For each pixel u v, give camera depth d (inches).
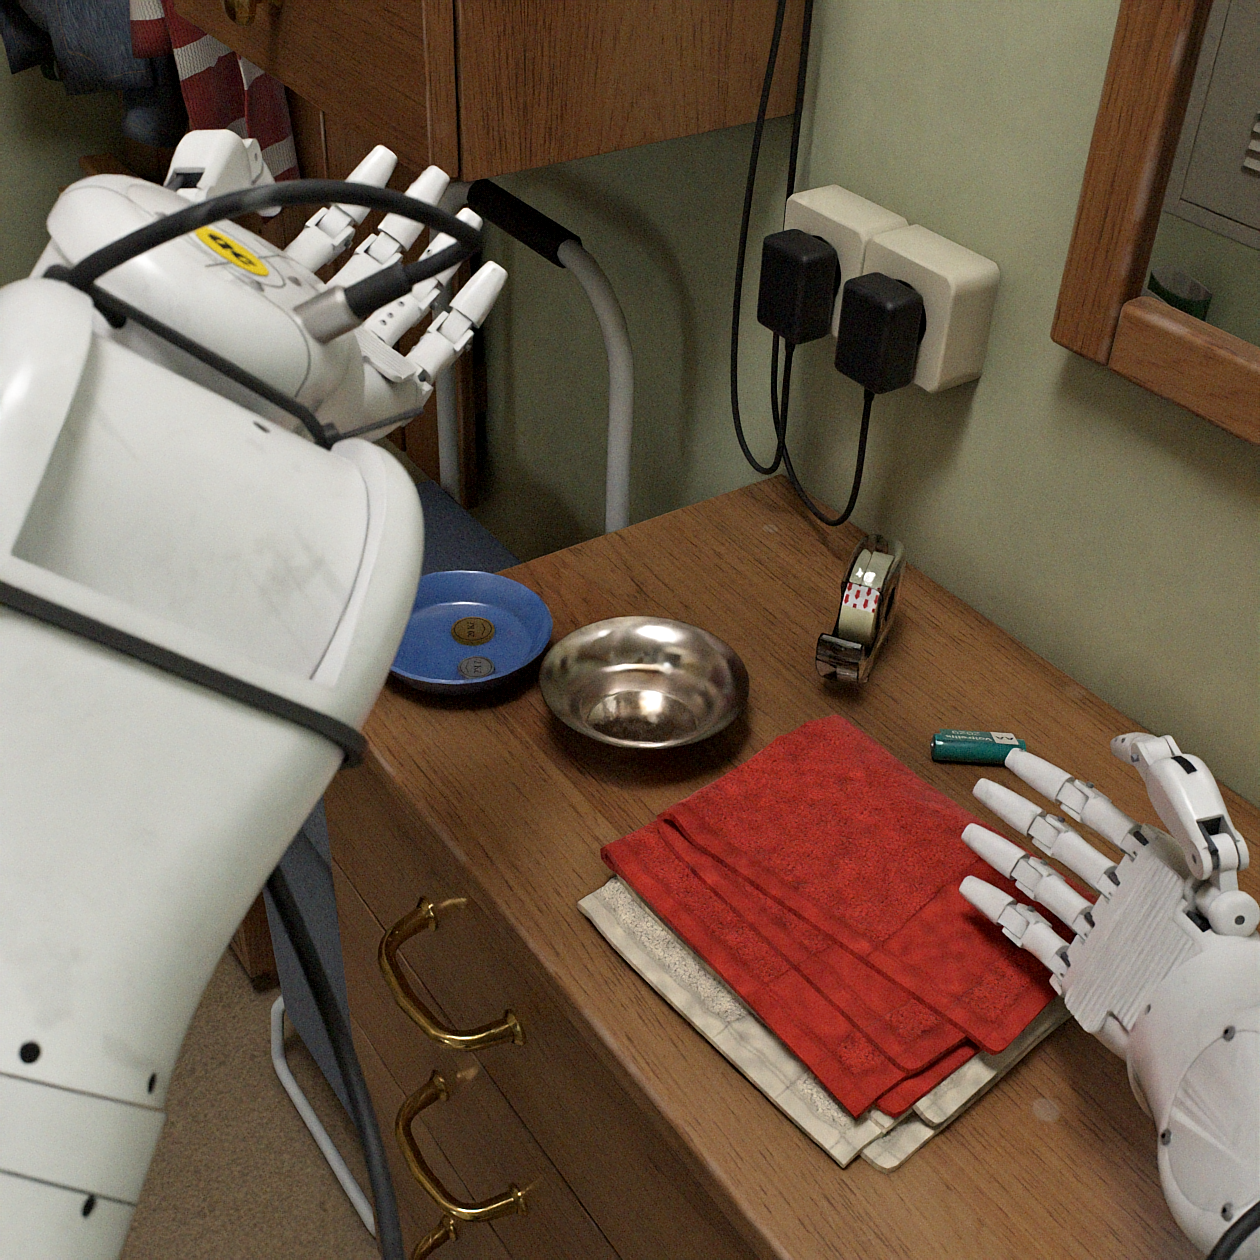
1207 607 31.71
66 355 11.22
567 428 52.39
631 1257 30.64
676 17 33.84
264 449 12.49
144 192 14.49
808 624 37.00
